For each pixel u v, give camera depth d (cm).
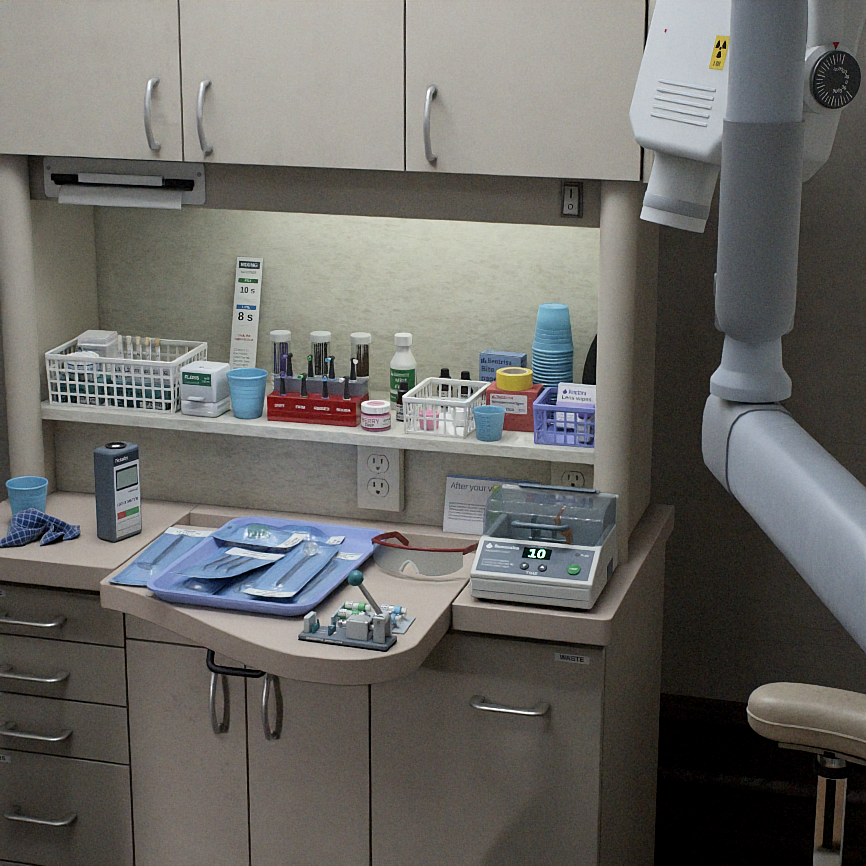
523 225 310.8
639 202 288.7
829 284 385.5
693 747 417.1
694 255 391.6
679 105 204.1
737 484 135.6
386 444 299.5
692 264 392.2
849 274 383.9
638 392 300.8
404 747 286.1
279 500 314.9
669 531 315.2
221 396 309.7
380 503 307.3
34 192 307.1
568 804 281.0
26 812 308.0
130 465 299.8
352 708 286.8
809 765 410.7
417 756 285.8
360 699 286.0
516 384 299.4
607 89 270.8
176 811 300.1
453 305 317.6
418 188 289.2
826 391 391.2
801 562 120.6
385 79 279.4
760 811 404.2
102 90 292.1
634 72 269.2
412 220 315.8
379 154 282.5
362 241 319.1
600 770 278.9
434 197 288.9
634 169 272.7
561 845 283.0
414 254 317.2
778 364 139.1
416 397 304.6
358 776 289.5
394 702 284.6
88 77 292.2
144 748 298.7
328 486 311.8
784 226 131.8
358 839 292.3
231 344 326.2
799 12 129.3
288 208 295.8
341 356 325.4
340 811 291.9
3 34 294.2
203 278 328.8
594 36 269.5
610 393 283.5
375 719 286.2
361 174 291.1
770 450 129.4
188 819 299.8
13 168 301.6
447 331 319.1
